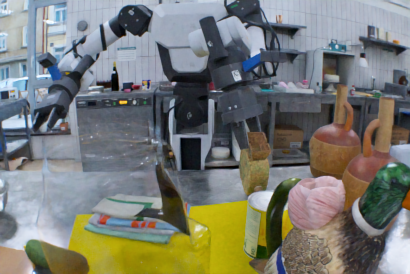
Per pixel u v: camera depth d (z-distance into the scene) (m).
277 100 2.659
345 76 3.074
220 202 0.678
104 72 3.106
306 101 2.684
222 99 0.614
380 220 0.223
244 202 0.672
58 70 0.747
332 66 3.229
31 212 0.586
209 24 0.564
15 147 2.934
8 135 3.275
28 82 3.322
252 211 0.448
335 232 0.264
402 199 0.205
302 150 3.145
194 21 0.914
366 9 3.093
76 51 1.010
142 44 3.057
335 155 0.707
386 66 3.343
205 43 0.611
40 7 3.050
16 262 0.406
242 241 0.519
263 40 0.912
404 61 3.338
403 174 0.205
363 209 0.237
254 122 0.659
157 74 3.170
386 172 0.218
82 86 0.855
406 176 0.204
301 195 0.293
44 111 0.714
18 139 3.282
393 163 0.219
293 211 0.303
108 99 2.518
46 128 3.415
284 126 3.313
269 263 0.334
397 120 3.532
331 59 3.203
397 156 0.591
